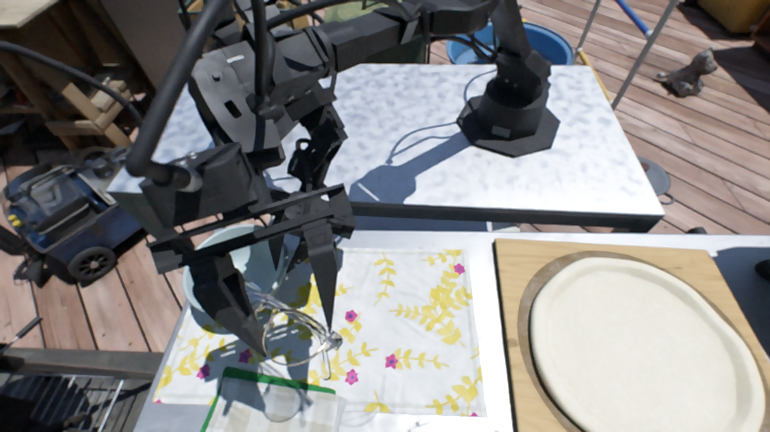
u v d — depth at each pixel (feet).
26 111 6.388
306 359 0.857
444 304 1.713
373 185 2.179
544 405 1.396
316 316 1.700
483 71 2.912
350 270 1.846
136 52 6.512
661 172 5.128
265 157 0.904
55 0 5.252
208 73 0.834
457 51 6.170
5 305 4.946
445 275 1.808
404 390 1.486
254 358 1.590
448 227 4.194
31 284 5.172
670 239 1.890
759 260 1.793
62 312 4.849
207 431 1.403
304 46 0.996
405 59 5.217
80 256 4.763
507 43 1.855
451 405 1.445
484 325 1.646
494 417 1.416
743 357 1.433
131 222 5.186
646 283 1.676
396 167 2.267
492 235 1.952
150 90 7.447
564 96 2.658
